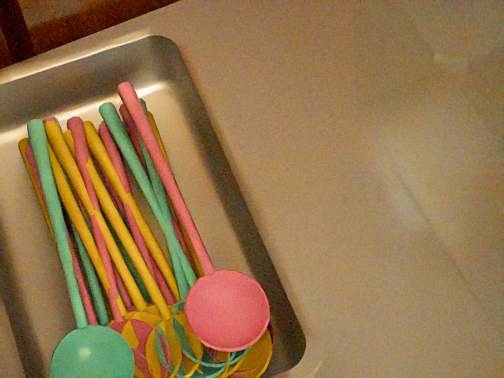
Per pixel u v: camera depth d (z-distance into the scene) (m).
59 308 0.516
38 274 0.526
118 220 0.512
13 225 0.540
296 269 0.520
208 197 0.540
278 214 0.536
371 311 0.507
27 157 0.540
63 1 0.588
